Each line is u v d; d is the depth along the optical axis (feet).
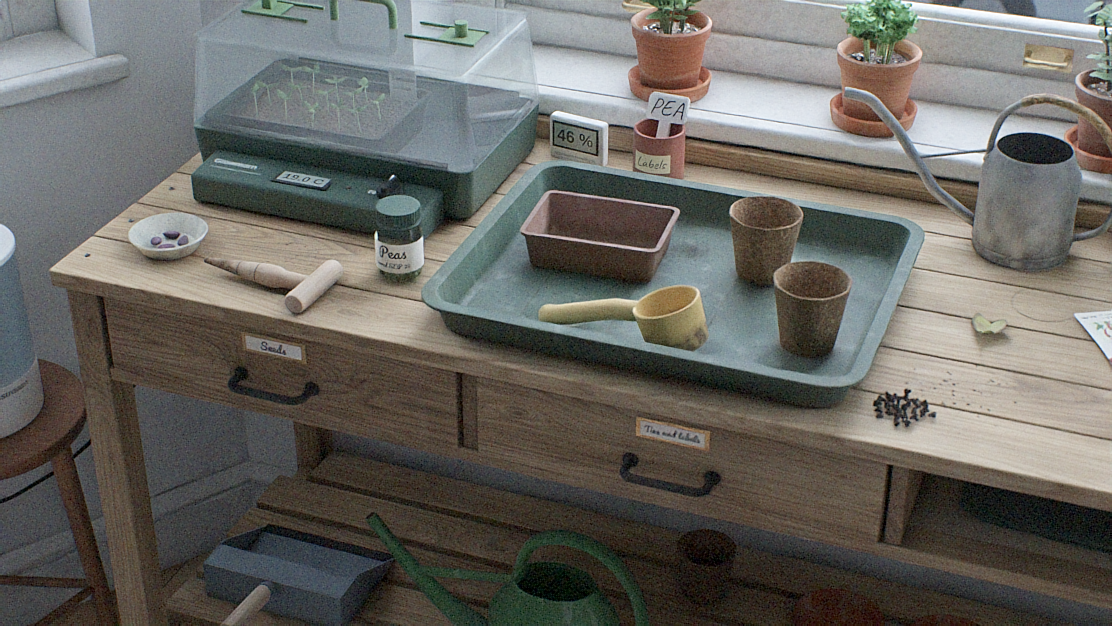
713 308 6.273
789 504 5.877
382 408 6.335
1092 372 5.935
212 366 6.544
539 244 6.455
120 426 6.946
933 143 7.041
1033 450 5.539
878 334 5.863
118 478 7.070
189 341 6.525
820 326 5.896
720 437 5.847
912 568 8.087
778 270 5.990
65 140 7.896
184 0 7.957
